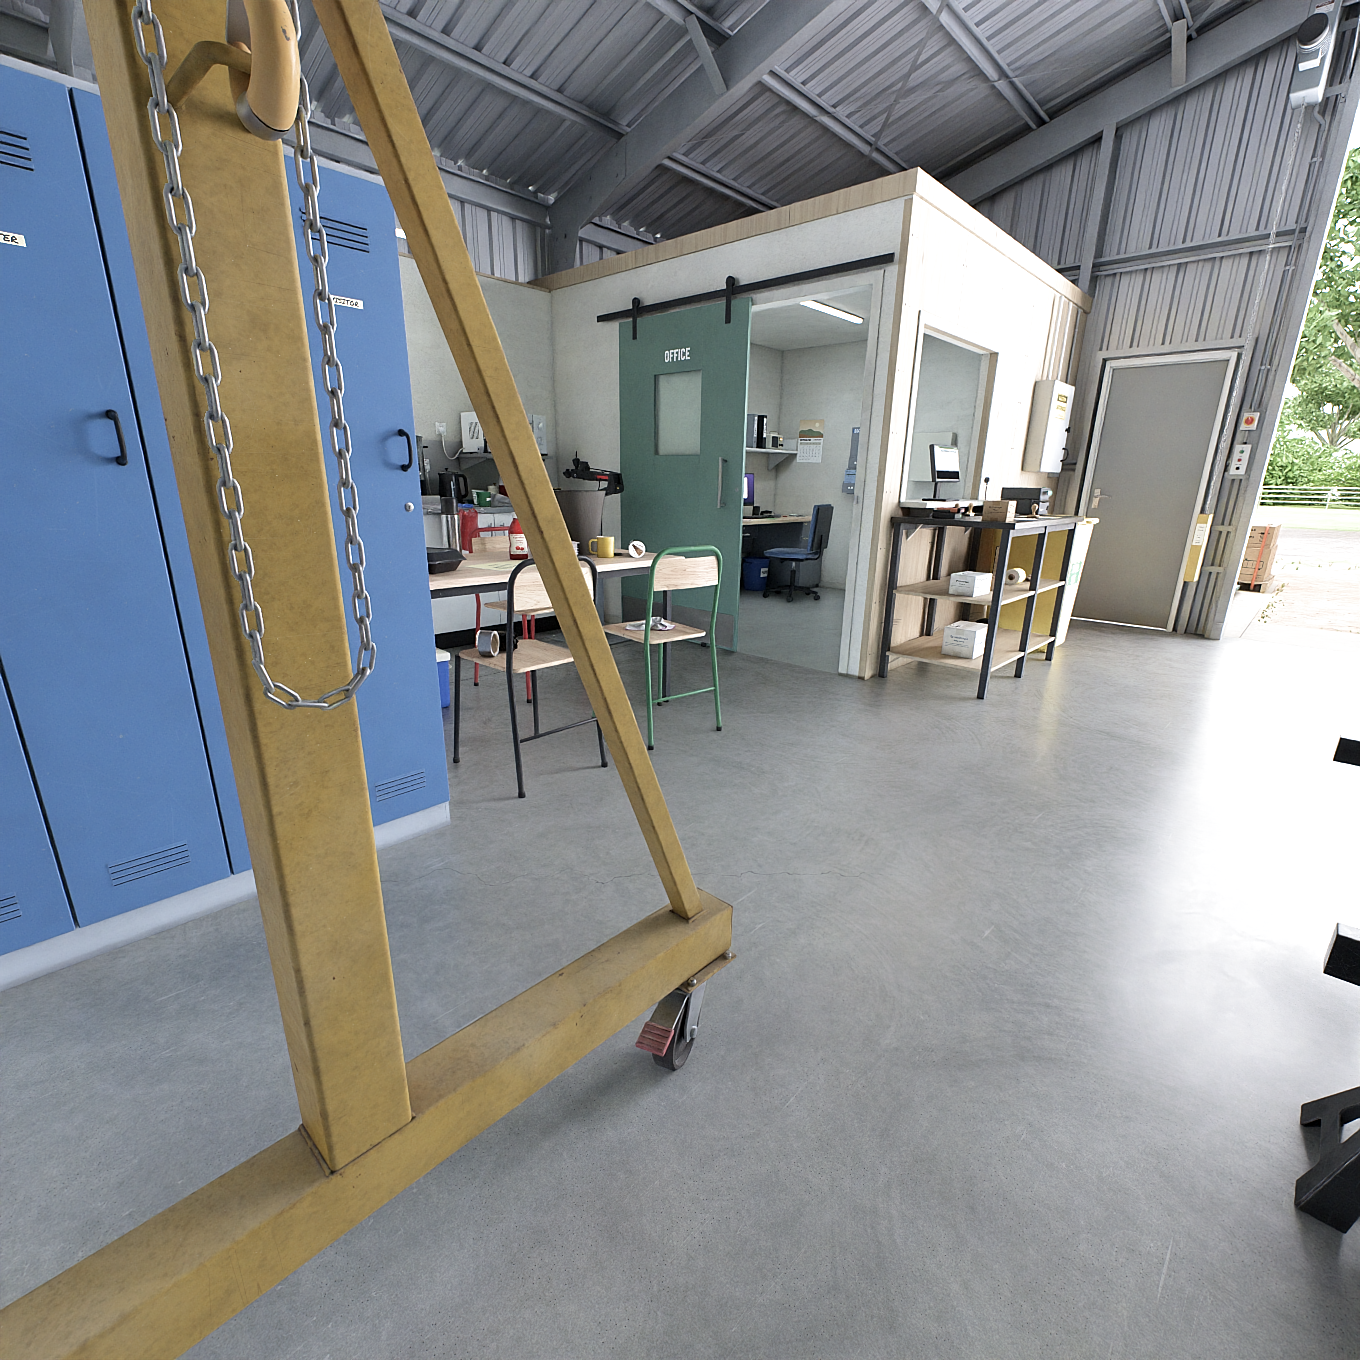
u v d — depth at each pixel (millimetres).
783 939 1725
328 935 738
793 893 1918
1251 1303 971
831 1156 1172
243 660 622
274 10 422
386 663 1965
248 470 593
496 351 765
